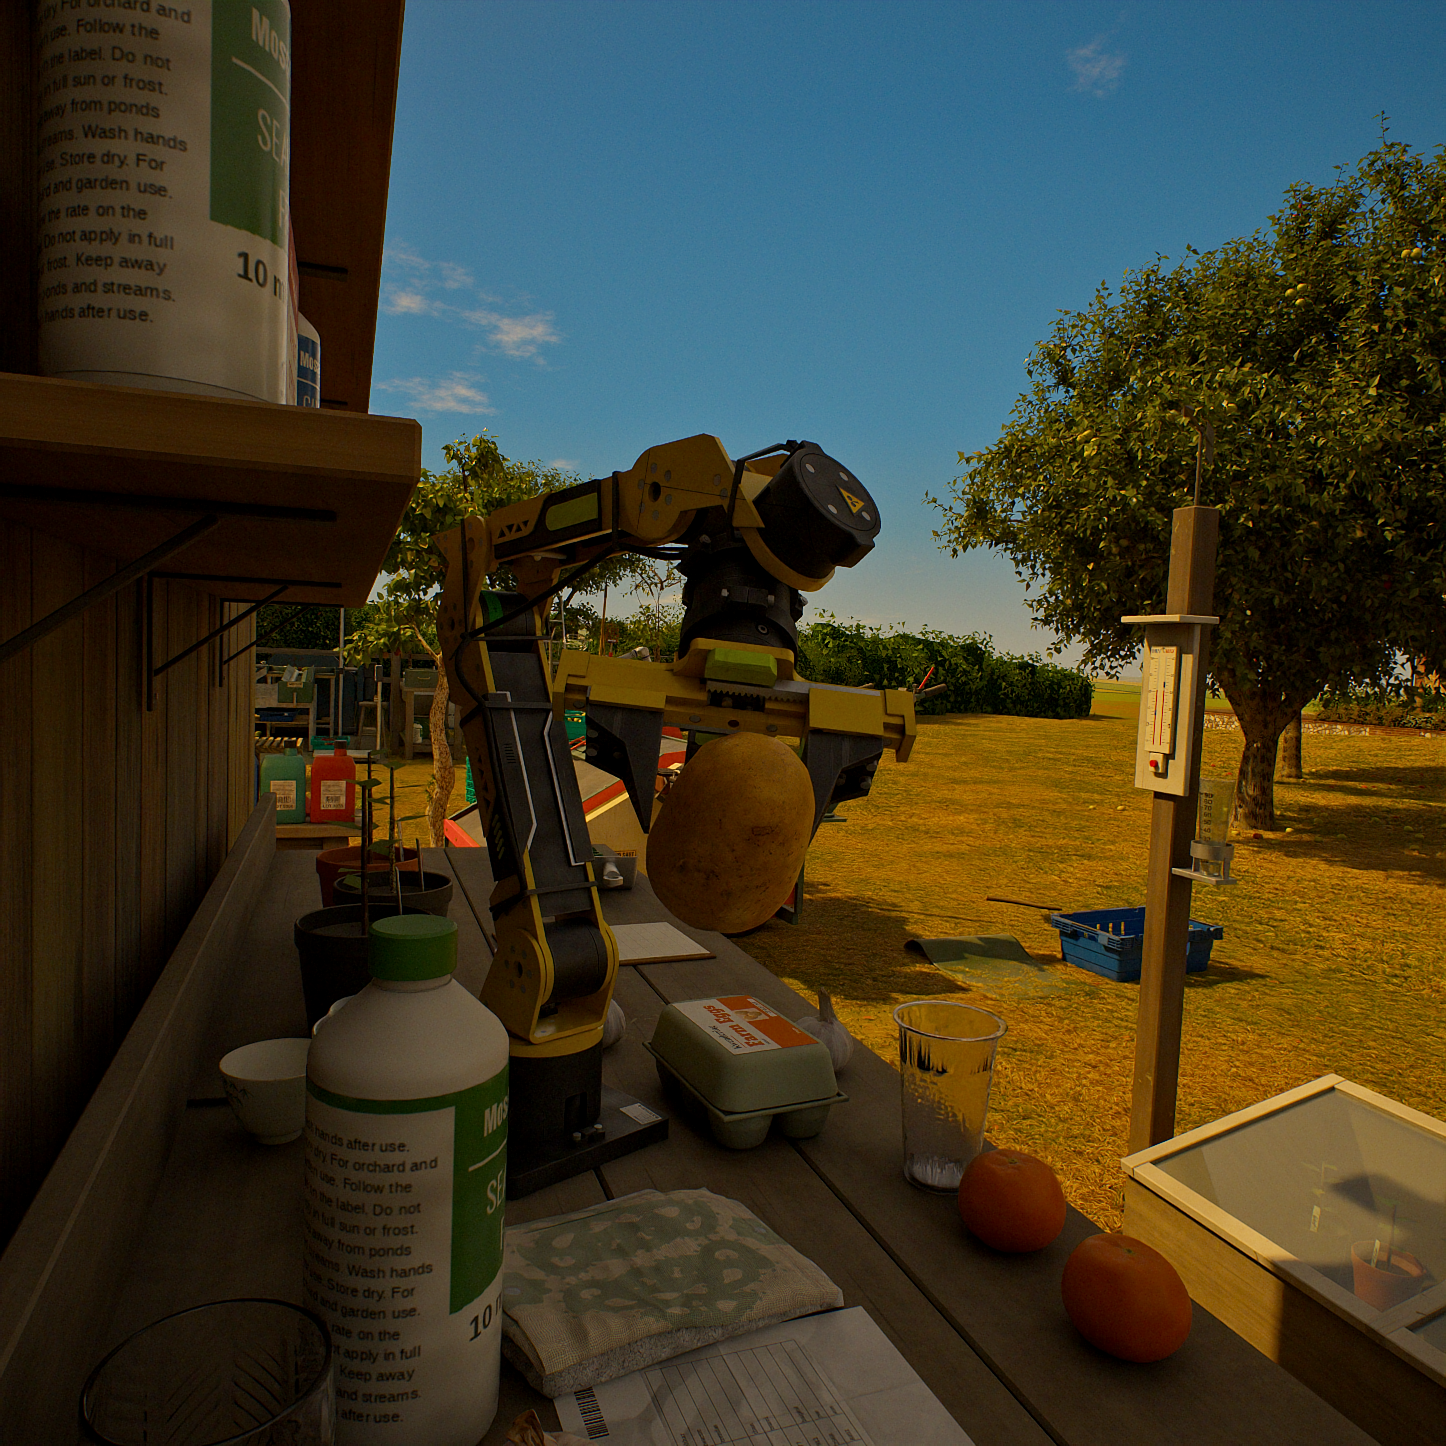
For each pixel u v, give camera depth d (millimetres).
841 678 23760
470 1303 450
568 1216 626
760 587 567
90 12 369
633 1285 553
